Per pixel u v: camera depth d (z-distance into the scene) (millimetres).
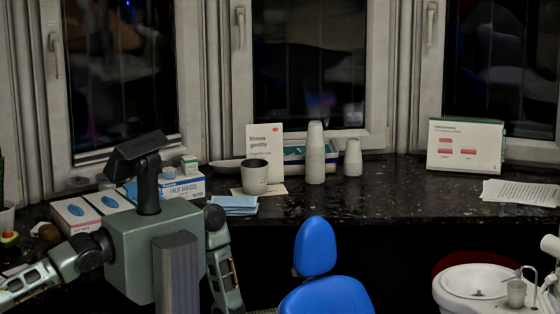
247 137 5002
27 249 4500
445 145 5140
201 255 3966
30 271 3804
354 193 4960
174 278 3799
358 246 5340
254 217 4749
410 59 5217
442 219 4747
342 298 4223
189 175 4906
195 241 3805
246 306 5365
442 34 5129
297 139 5276
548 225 5111
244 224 4753
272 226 5259
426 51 5160
